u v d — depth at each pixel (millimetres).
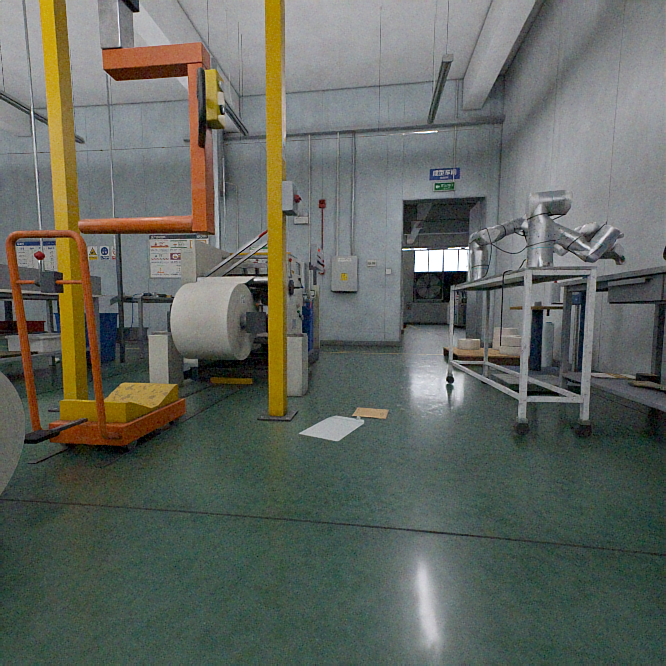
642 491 1308
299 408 2357
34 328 5535
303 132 6382
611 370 3140
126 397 1916
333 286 6459
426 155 6241
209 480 1358
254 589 832
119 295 4335
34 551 970
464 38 5213
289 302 3629
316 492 1269
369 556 943
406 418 2150
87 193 7121
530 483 1352
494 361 4240
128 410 1625
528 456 1603
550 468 1483
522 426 1866
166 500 1217
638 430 1978
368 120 6328
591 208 3476
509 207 5635
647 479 1402
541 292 4481
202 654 680
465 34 5141
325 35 5152
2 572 896
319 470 1443
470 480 1369
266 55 2004
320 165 6490
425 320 18118
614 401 2612
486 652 688
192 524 1081
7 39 5365
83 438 1599
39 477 1390
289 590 829
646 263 2761
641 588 854
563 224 3987
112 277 7176
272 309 2099
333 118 6404
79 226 1234
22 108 4748
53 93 2184
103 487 1308
